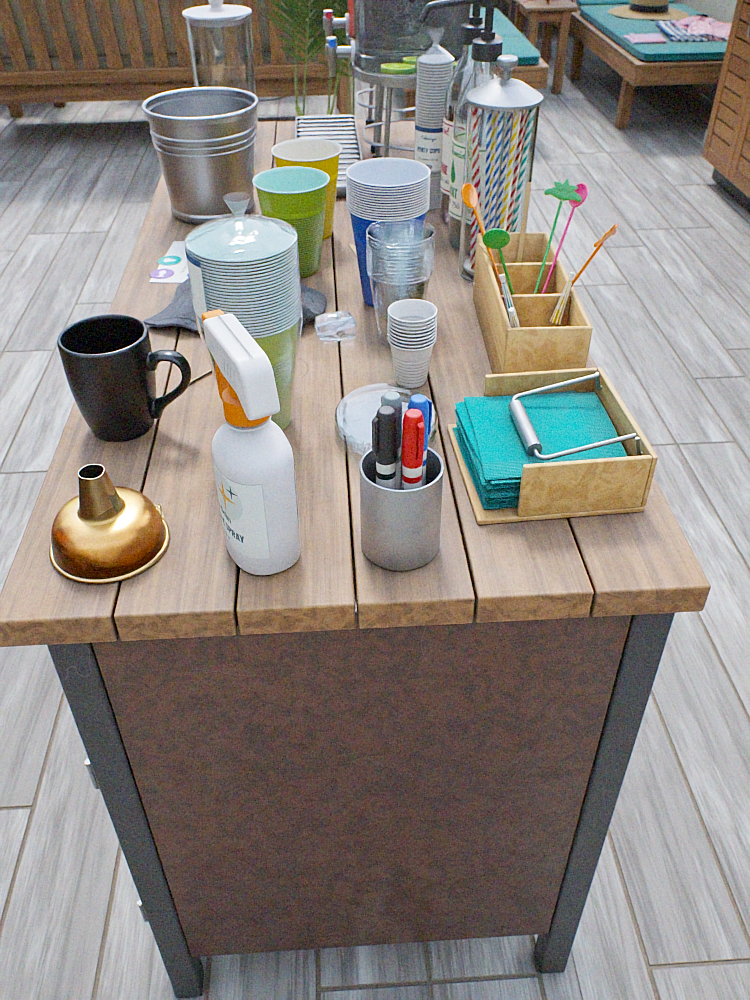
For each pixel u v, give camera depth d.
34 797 1.382
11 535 1.879
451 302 1.076
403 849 0.946
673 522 0.744
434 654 0.744
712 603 1.699
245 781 0.847
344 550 0.721
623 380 2.355
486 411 0.810
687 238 3.113
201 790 0.852
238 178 1.253
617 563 0.705
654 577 0.692
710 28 3.968
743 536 1.852
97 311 2.711
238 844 0.919
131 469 0.812
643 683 0.780
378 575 0.697
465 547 0.731
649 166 3.729
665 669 1.571
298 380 0.935
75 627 0.670
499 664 0.758
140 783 0.838
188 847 0.917
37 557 0.718
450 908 1.039
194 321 1.012
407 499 0.650
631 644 0.745
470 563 0.709
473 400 0.825
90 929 1.218
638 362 2.431
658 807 1.356
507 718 0.808
